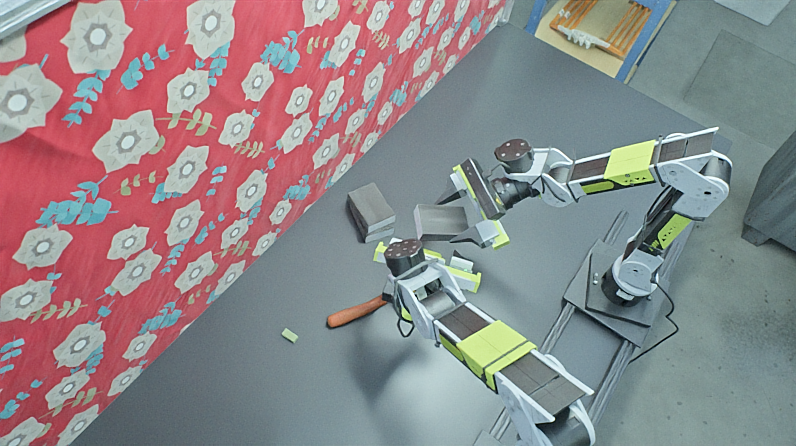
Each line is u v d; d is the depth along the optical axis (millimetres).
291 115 948
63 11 500
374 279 1157
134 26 575
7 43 472
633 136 1457
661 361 1936
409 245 826
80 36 529
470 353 663
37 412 805
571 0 2139
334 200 1253
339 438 981
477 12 1448
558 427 592
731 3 3125
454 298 787
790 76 2876
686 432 1809
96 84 576
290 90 901
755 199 2184
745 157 2518
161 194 770
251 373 1027
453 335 704
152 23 593
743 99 2735
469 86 1496
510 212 1284
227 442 959
